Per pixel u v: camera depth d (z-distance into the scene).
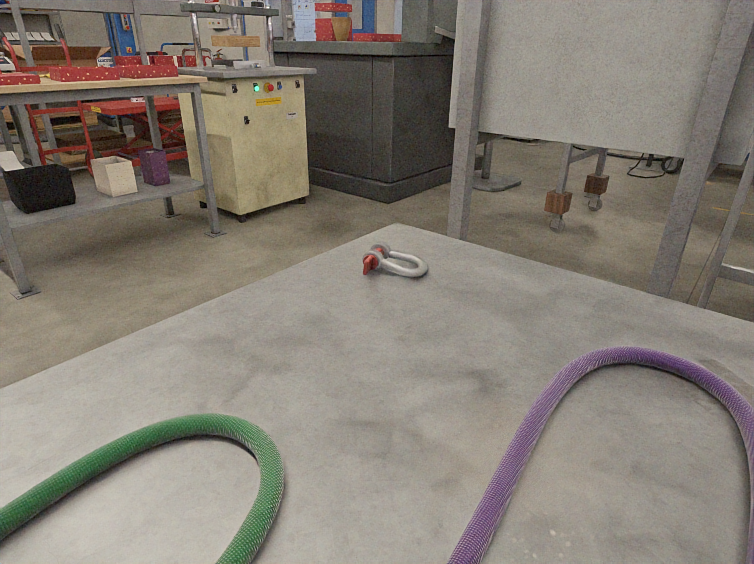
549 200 2.911
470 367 0.389
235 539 0.239
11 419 0.329
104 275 2.366
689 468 0.299
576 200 3.613
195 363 0.389
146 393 0.355
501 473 0.277
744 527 0.263
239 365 0.388
